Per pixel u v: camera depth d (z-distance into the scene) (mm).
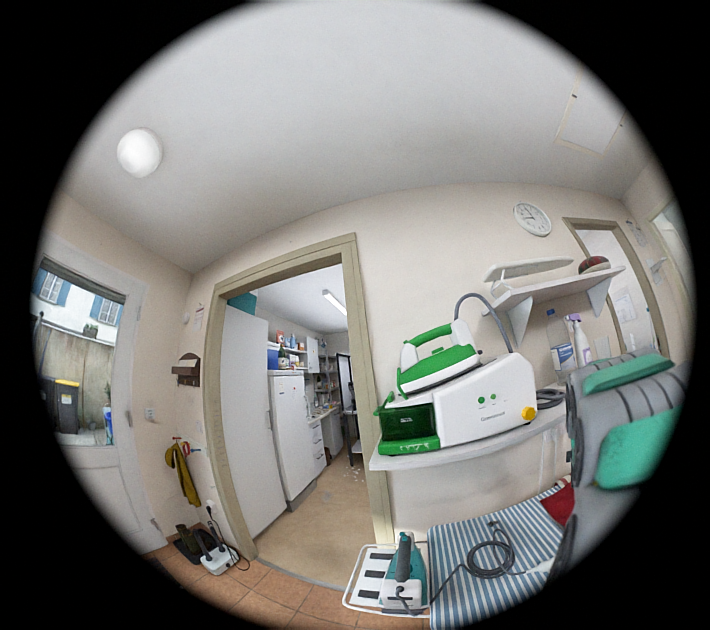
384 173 788
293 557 446
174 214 656
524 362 301
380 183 850
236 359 1152
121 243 517
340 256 845
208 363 831
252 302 1556
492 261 643
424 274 699
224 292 977
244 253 1061
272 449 1188
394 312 679
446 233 737
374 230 833
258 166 621
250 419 1100
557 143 378
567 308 486
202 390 780
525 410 257
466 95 343
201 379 824
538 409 302
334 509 1074
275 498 932
